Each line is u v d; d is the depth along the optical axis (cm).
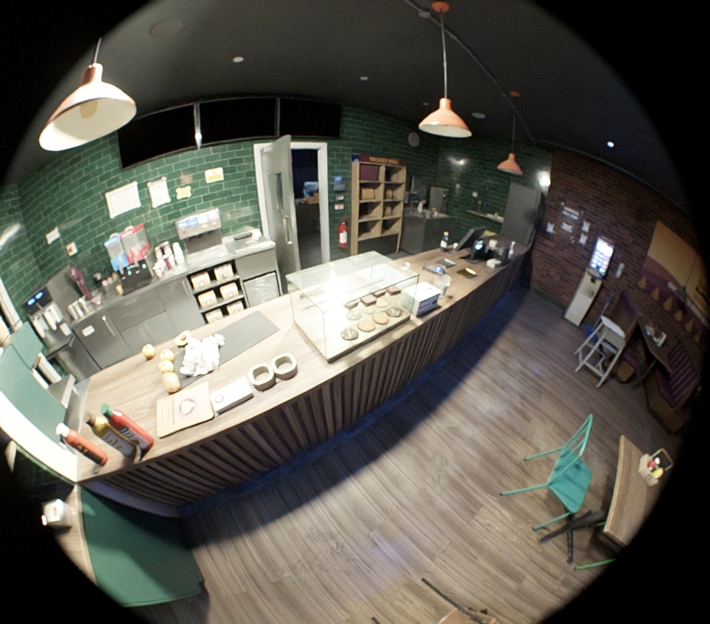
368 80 149.3
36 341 29.4
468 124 241.6
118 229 149.4
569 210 207.6
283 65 107.4
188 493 74.8
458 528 80.4
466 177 357.8
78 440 26.9
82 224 109.9
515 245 267.6
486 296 199.3
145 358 84.7
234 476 93.2
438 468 119.7
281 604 41.5
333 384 96.8
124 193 135.1
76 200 90.5
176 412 62.7
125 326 156.8
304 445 116.2
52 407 29.9
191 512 82.4
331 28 59.1
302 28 56.6
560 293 275.0
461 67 86.4
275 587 51.8
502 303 292.8
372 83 156.7
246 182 226.2
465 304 159.9
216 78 99.7
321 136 235.7
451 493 102.6
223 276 216.5
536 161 219.3
